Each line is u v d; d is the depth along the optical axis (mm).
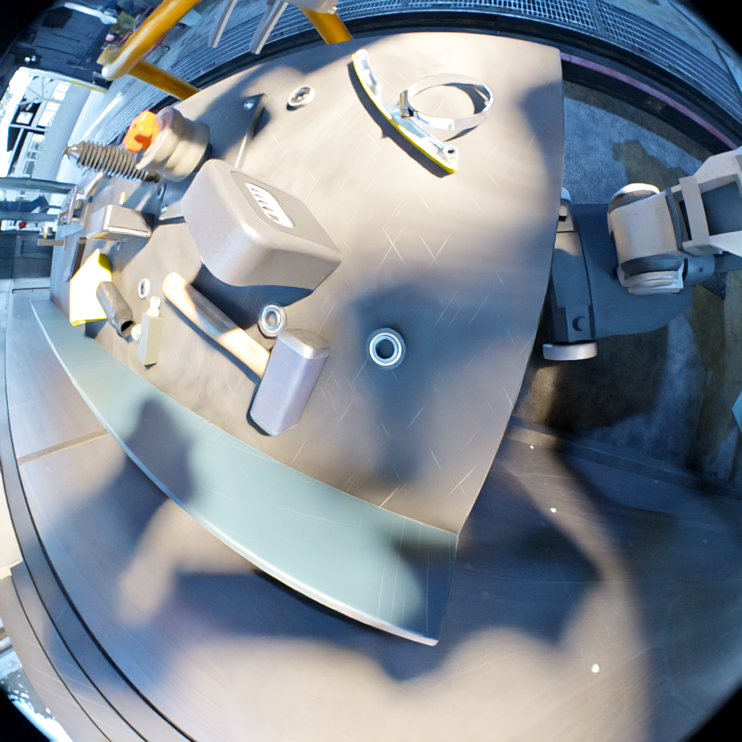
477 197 190
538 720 107
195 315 276
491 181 184
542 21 487
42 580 110
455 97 174
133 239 337
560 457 829
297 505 240
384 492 261
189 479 225
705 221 176
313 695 151
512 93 155
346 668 189
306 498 253
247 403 304
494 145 175
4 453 204
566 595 292
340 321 248
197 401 339
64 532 190
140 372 396
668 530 414
